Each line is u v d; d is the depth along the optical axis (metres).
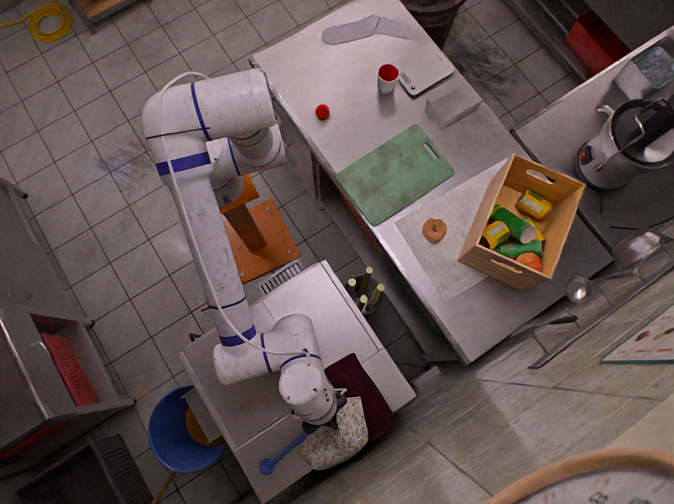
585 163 1.653
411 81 1.804
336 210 2.410
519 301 1.612
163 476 2.254
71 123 2.721
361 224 2.333
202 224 0.945
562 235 1.452
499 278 1.599
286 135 2.117
